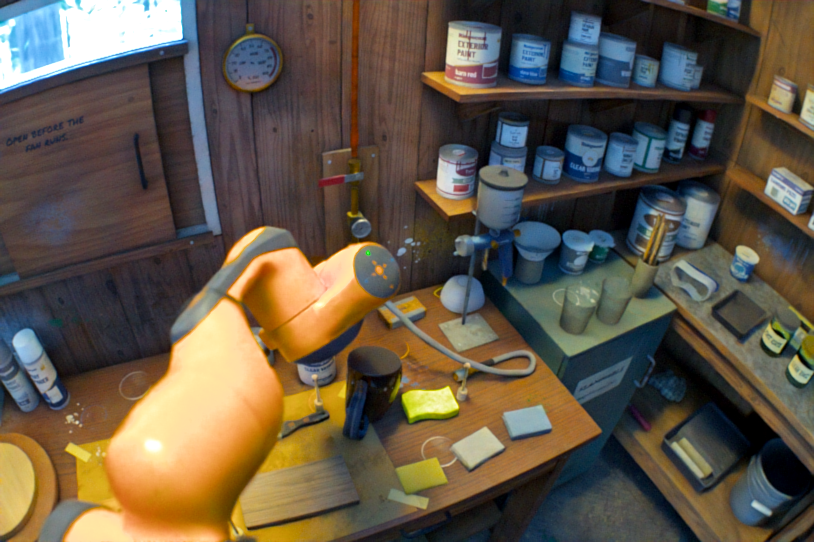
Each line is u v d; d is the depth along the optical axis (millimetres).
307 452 942
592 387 1313
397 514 842
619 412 1568
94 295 962
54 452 837
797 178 1188
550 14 1049
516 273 1366
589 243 1357
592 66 1012
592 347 1165
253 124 934
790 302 1338
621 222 1645
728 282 1407
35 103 667
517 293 1319
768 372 1076
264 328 590
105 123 765
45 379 878
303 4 823
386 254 616
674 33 1240
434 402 1032
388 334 1231
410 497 873
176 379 342
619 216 1620
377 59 957
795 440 956
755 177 1366
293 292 570
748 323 1238
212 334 400
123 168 832
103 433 907
